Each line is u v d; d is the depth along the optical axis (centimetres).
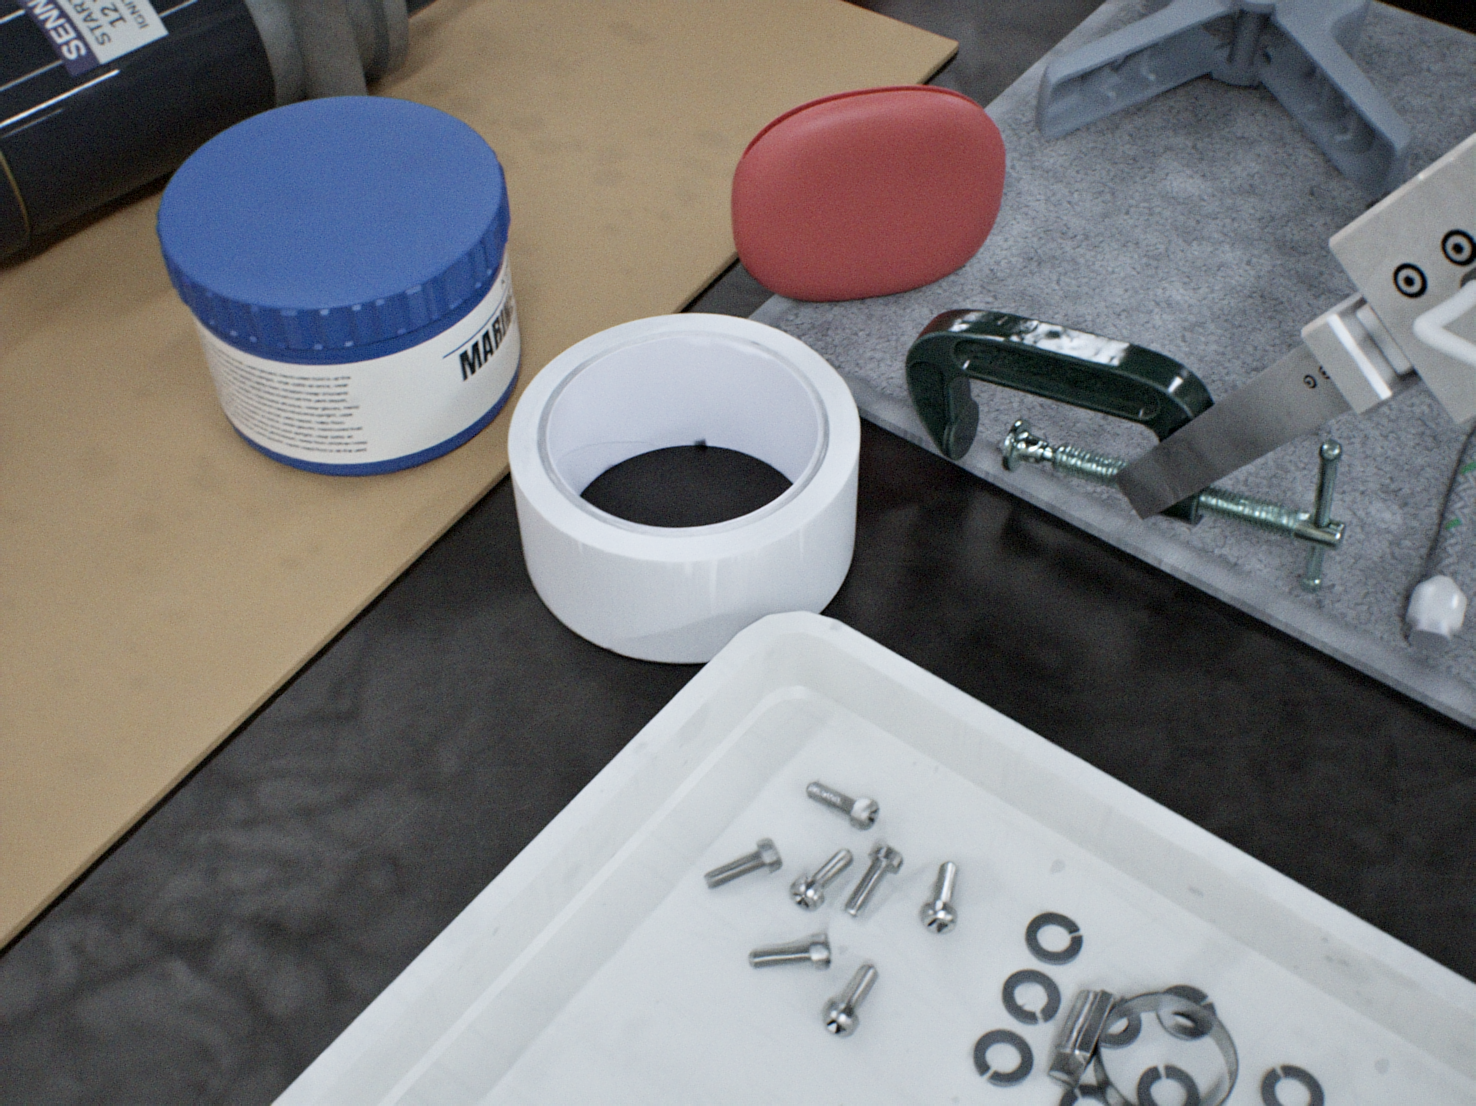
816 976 44.9
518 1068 43.5
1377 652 51.1
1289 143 66.5
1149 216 63.9
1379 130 61.2
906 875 46.7
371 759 50.0
